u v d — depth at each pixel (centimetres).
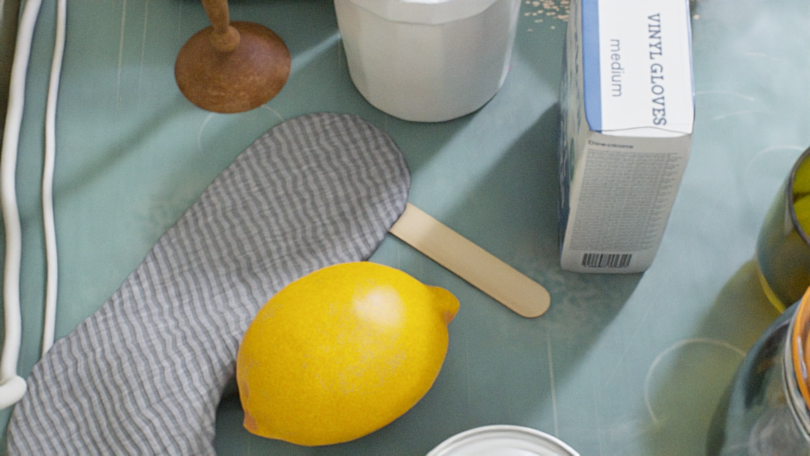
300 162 64.1
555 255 62.2
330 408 53.2
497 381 59.4
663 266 61.7
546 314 60.8
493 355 60.0
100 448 57.1
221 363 57.4
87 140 65.8
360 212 62.8
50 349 60.0
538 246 62.4
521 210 63.3
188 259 62.0
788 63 66.7
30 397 58.8
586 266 60.9
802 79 66.2
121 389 57.4
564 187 58.1
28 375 60.2
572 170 54.5
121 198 64.2
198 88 66.2
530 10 68.6
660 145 50.2
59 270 62.6
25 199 64.4
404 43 58.7
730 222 62.7
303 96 66.6
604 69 50.9
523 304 60.8
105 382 57.9
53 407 58.3
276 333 53.7
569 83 56.7
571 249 59.1
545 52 67.4
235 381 59.8
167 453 56.3
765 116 65.3
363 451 58.1
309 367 52.8
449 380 59.5
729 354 59.7
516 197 63.6
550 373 59.5
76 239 63.3
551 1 68.8
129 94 67.0
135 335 59.2
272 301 55.3
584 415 58.6
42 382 58.9
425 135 65.3
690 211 63.0
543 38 67.8
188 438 56.4
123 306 61.0
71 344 59.9
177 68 67.3
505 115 65.7
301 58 67.6
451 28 57.7
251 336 54.8
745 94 65.9
